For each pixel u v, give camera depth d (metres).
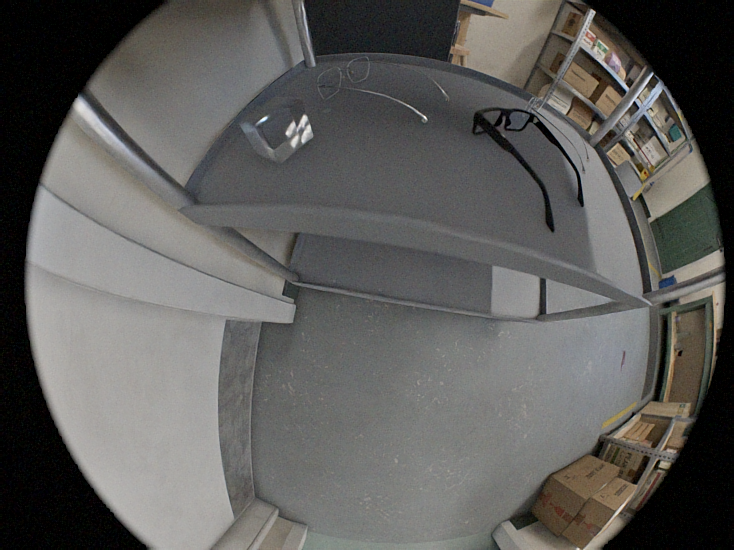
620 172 0.576
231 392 0.439
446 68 0.236
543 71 0.612
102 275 0.065
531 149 0.181
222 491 0.261
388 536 0.378
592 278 0.118
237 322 0.479
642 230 0.767
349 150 0.171
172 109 0.091
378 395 0.568
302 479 0.476
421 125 0.182
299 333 0.615
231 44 0.094
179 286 0.189
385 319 0.625
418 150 0.170
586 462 0.326
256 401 0.554
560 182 0.169
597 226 0.155
